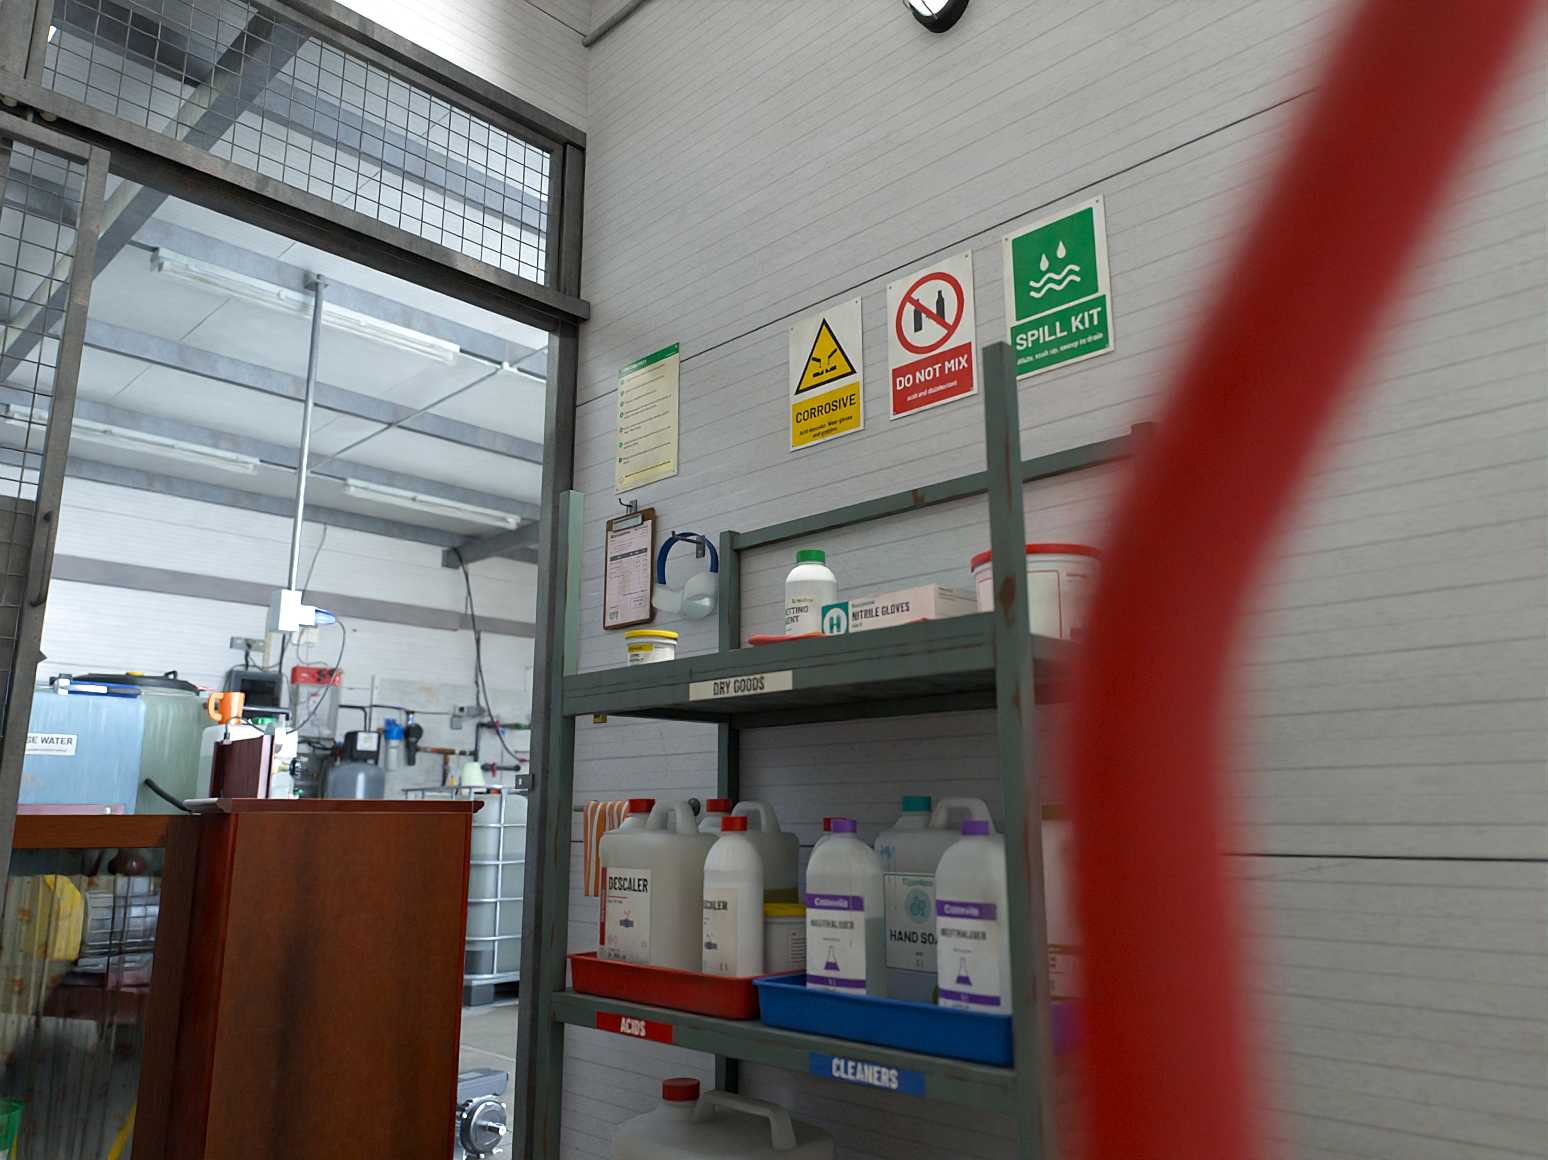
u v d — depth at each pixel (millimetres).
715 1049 1433
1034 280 1753
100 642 7039
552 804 1761
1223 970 131
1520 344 1270
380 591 8448
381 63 2409
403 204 4132
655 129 2570
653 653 1782
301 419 6343
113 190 4035
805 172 2180
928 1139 1653
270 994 1838
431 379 5772
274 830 1884
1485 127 128
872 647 1352
